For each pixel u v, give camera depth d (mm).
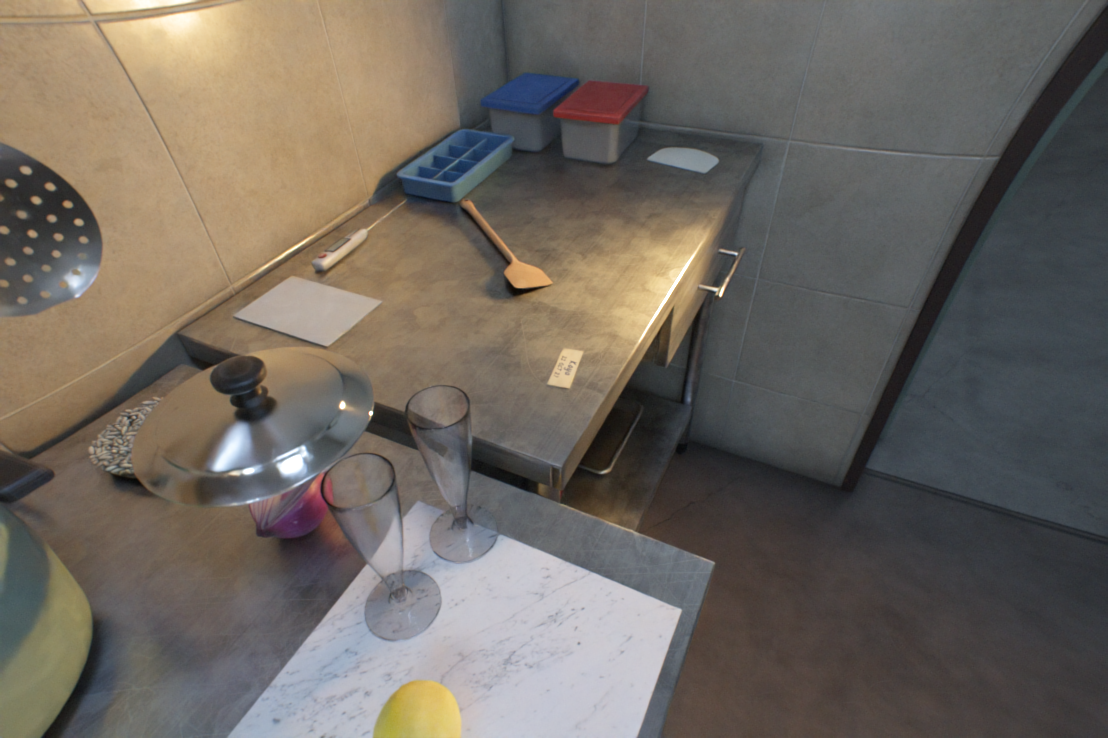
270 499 589
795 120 1165
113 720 501
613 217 1016
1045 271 2349
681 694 1283
